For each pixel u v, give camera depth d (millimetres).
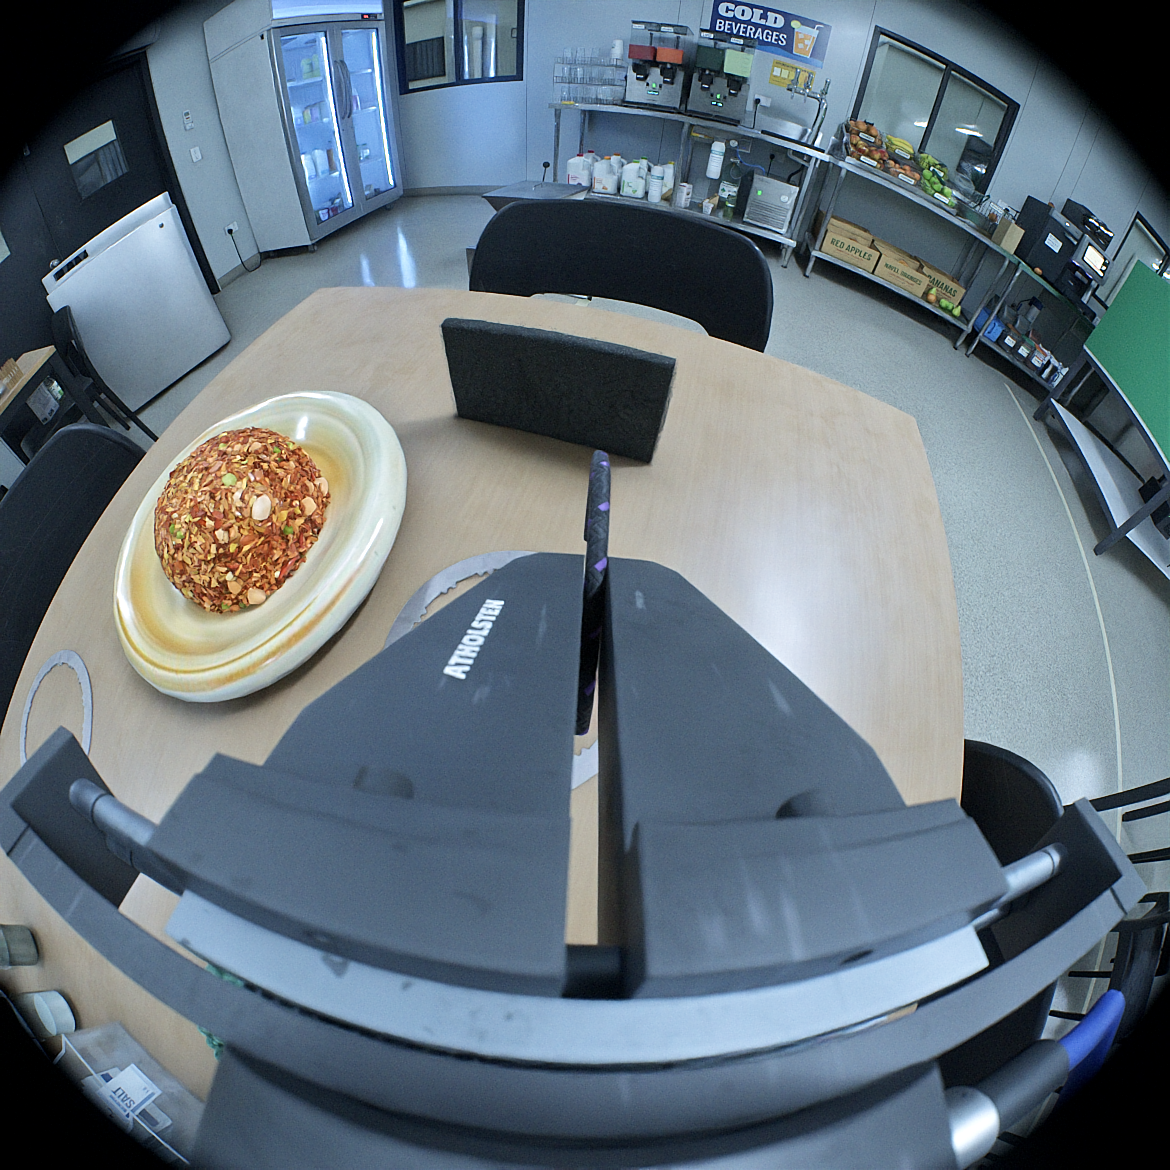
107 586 243
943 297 2072
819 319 1958
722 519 297
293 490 236
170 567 196
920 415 1623
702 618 76
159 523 194
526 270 603
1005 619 1123
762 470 322
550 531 284
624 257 572
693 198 2435
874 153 1375
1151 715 909
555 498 297
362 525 236
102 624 227
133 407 1382
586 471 310
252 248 2170
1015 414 1878
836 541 295
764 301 531
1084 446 1496
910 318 2273
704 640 69
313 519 252
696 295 584
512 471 307
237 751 203
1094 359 1235
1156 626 1178
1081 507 1539
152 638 196
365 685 52
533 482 303
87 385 892
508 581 83
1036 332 1799
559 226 542
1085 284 1188
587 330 403
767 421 352
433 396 344
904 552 296
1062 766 857
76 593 236
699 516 296
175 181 1205
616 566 93
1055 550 1323
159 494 249
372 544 233
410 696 52
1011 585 1196
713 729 50
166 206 869
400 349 381
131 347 1176
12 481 1050
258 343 402
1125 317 864
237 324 1789
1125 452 1761
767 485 315
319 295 456
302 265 2164
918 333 2152
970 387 1903
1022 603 1162
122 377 1231
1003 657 1052
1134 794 477
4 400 476
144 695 208
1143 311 698
